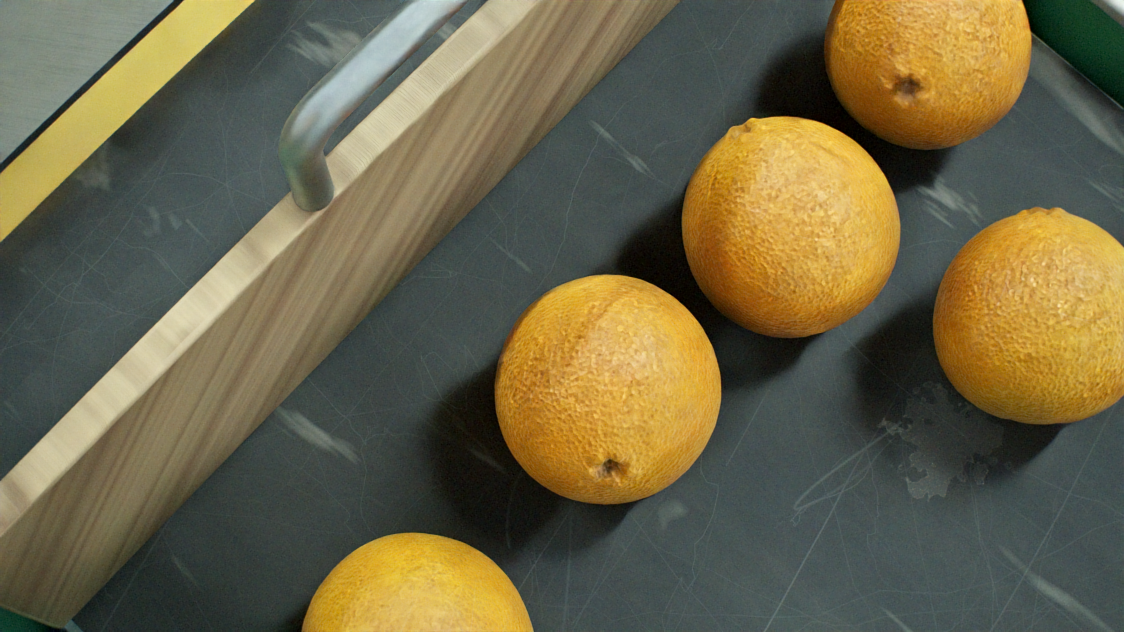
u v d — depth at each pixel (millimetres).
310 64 595
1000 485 552
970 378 518
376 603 467
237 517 543
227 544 540
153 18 615
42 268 574
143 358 439
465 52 468
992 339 506
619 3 538
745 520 547
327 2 607
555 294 509
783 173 507
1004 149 590
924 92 532
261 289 457
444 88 465
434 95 464
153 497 506
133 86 1001
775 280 509
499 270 571
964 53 527
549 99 552
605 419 486
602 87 593
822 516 548
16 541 435
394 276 551
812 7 605
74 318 562
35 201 977
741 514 547
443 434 553
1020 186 586
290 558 539
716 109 592
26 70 622
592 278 513
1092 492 552
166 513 528
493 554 541
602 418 486
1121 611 540
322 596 482
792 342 566
